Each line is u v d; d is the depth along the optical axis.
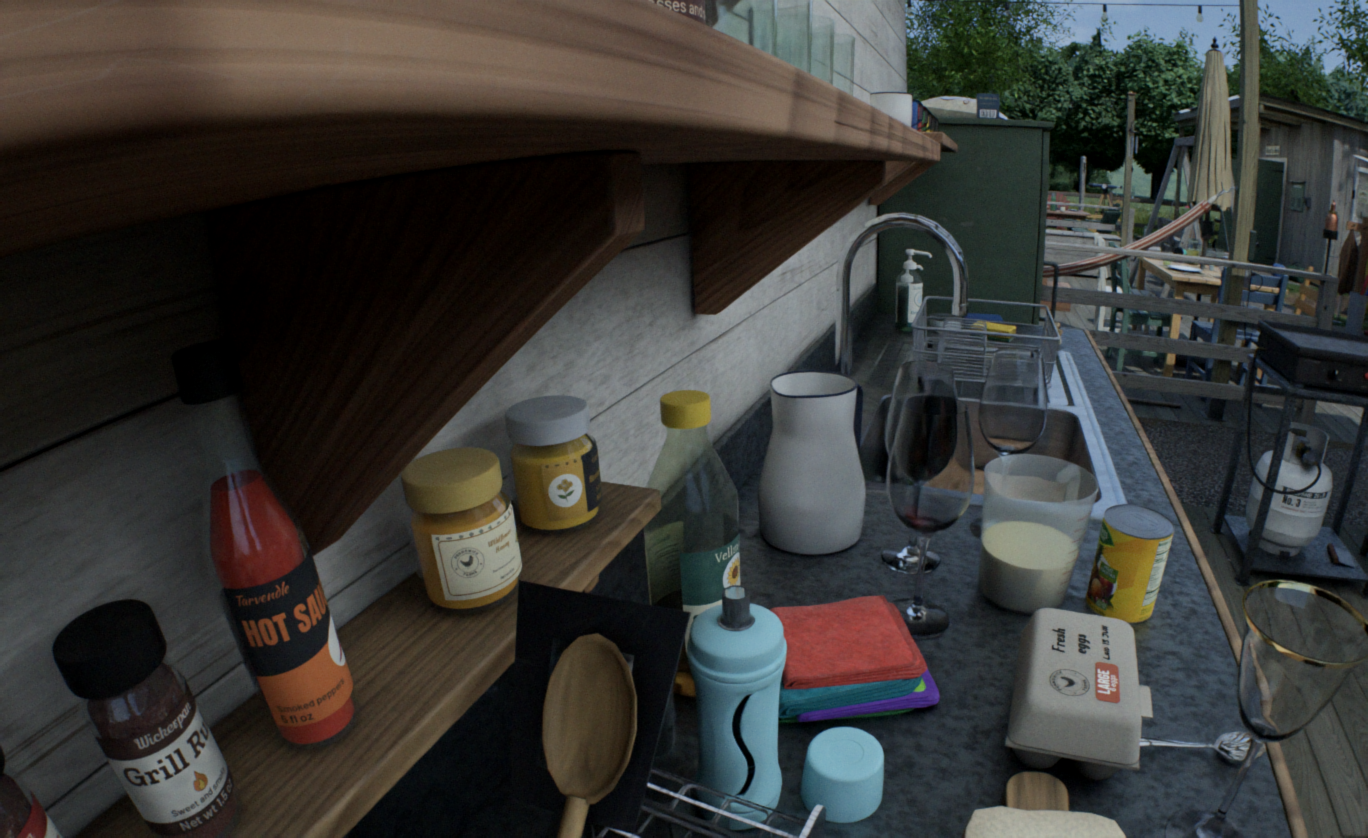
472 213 0.222
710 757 0.468
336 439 0.289
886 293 2.137
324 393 0.281
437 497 0.364
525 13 0.075
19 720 0.209
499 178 0.213
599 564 0.461
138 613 0.216
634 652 0.299
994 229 1.941
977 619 0.700
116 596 0.256
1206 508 2.714
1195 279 4.041
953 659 0.645
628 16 0.097
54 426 0.225
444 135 0.088
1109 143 43.482
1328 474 2.030
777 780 0.488
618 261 0.653
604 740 0.286
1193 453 3.267
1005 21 15.979
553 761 0.289
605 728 0.288
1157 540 0.626
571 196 0.207
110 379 0.247
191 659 0.294
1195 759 0.486
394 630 0.379
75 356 0.230
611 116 0.098
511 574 0.400
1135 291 5.222
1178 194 13.476
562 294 0.229
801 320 1.313
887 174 1.359
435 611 0.396
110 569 0.253
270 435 0.308
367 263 0.246
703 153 0.313
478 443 0.496
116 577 0.256
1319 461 1.983
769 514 0.847
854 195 0.705
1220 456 3.214
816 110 0.205
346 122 0.058
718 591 0.577
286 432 0.302
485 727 0.505
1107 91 41.993
